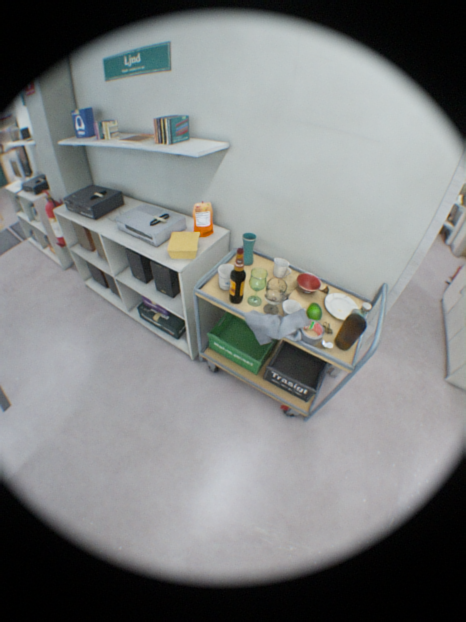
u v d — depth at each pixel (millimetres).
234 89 882
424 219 787
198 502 1116
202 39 775
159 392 1576
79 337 1846
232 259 1308
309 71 690
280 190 1091
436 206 729
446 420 1366
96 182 1874
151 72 991
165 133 1003
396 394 1558
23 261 2548
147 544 929
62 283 2286
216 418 1470
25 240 2887
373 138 729
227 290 1141
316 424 1441
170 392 1580
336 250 1115
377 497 1081
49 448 1225
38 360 1662
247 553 922
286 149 950
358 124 728
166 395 1564
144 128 1266
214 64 839
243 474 1233
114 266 1624
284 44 659
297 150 927
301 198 1057
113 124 1166
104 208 1491
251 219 1287
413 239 860
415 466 1176
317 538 958
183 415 1475
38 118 1316
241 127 988
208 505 1106
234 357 1452
